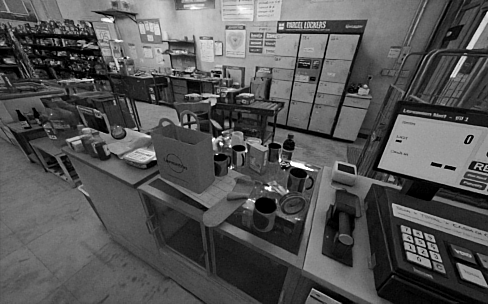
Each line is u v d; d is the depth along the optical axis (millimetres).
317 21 2857
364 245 608
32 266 1288
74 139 1062
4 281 1199
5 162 2354
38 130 2066
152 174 899
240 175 912
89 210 1748
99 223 1627
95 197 1203
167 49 4586
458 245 462
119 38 5605
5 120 2102
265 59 3946
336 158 2923
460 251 443
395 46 2940
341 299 534
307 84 3316
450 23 2587
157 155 793
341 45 2850
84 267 1300
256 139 1070
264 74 4097
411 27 2774
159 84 5062
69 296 1147
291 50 3195
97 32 4936
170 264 1069
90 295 1158
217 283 892
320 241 612
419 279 414
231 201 749
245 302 828
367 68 3225
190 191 789
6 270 1257
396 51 2960
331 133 3522
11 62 3384
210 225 642
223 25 4037
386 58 3055
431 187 569
